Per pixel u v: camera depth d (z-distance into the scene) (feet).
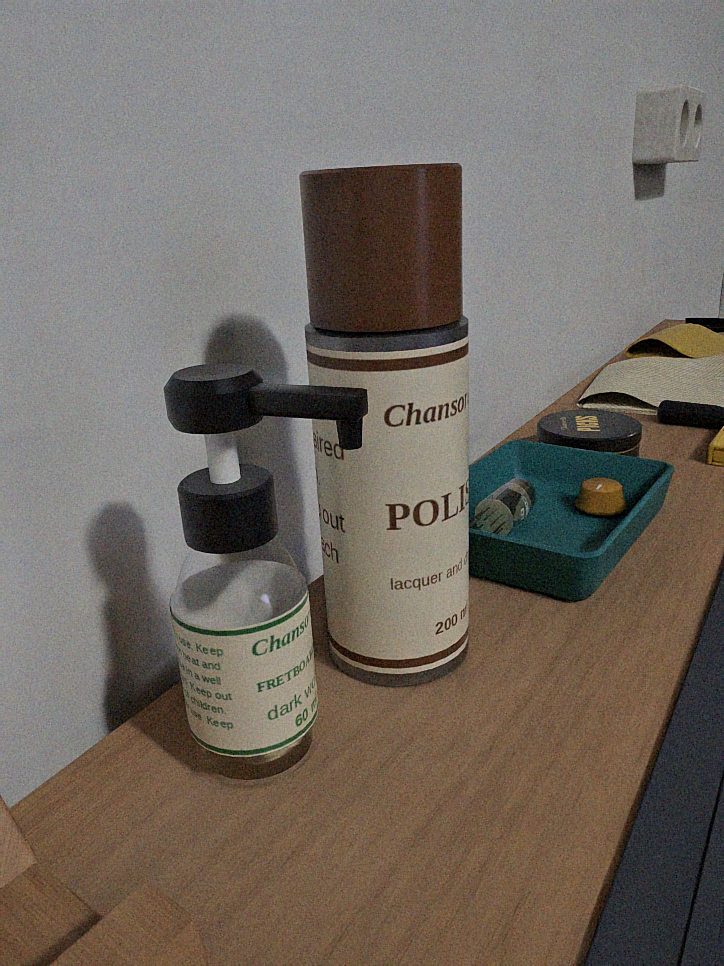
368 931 0.582
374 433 0.754
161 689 0.950
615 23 2.051
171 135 0.831
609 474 1.308
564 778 0.720
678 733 0.756
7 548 0.738
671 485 1.374
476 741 0.773
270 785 0.730
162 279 0.851
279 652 0.676
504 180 1.593
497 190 1.571
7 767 0.776
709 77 3.199
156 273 0.842
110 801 0.721
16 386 0.720
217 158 0.894
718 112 3.487
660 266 2.958
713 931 0.555
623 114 2.239
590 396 1.907
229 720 0.686
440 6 1.268
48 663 0.799
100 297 0.785
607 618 0.975
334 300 0.728
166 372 0.877
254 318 0.992
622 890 0.594
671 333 2.349
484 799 0.701
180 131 0.841
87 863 0.655
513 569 1.036
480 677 0.872
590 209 2.112
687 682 0.830
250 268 0.971
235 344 0.969
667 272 3.082
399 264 0.701
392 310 0.715
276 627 0.666
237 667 0.665
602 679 0.858
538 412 2.000
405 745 0.773
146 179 0.811
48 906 0.491
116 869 0.648
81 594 0.822
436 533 0.804
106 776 0.752
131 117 0.783
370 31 1.112
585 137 1.985
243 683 0.672
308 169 1.040
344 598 0.846
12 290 0.702
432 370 0.740
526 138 1.658
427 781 0.725
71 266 0.750
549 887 0.611
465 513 0.839
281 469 1.091
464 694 0.845
